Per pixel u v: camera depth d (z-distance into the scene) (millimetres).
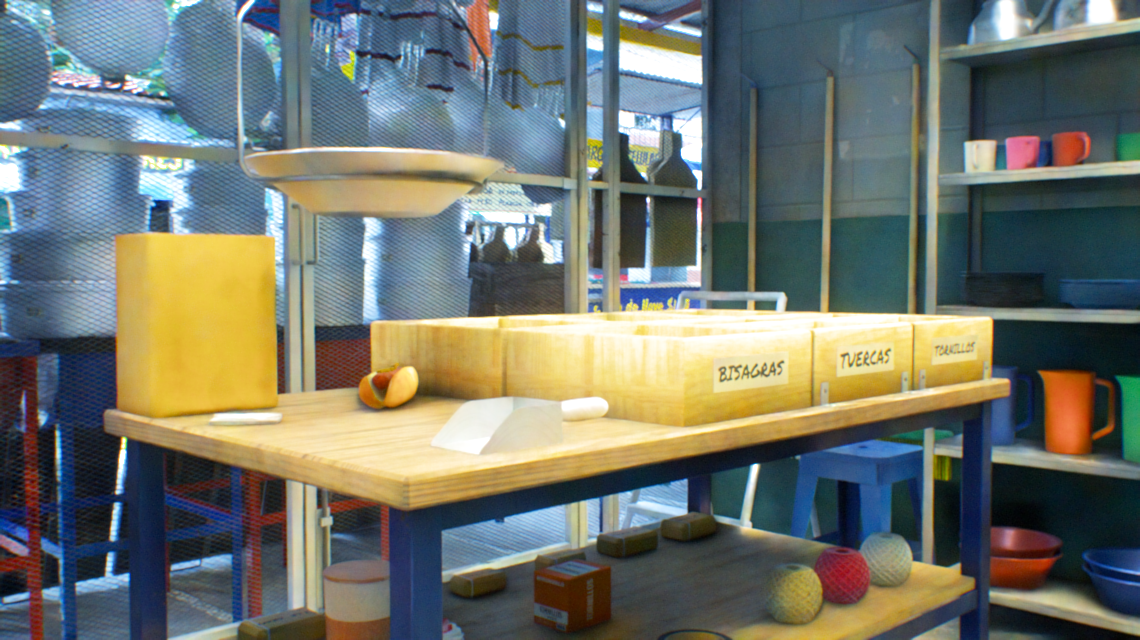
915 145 3286
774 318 1730
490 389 1443
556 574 1510
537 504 1060
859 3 3430
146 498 1368
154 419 1286
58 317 2576
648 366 1242
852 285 3481
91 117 2617
